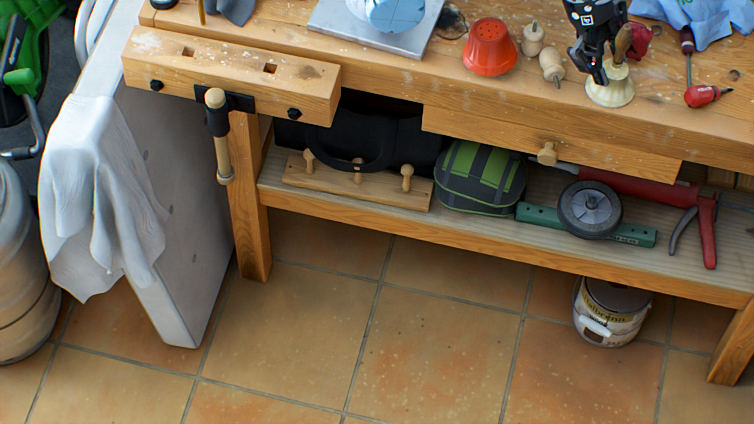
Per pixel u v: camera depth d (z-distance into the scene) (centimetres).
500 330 282.3
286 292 286.0
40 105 278.9
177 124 249.3
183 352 277.8
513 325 283.0
